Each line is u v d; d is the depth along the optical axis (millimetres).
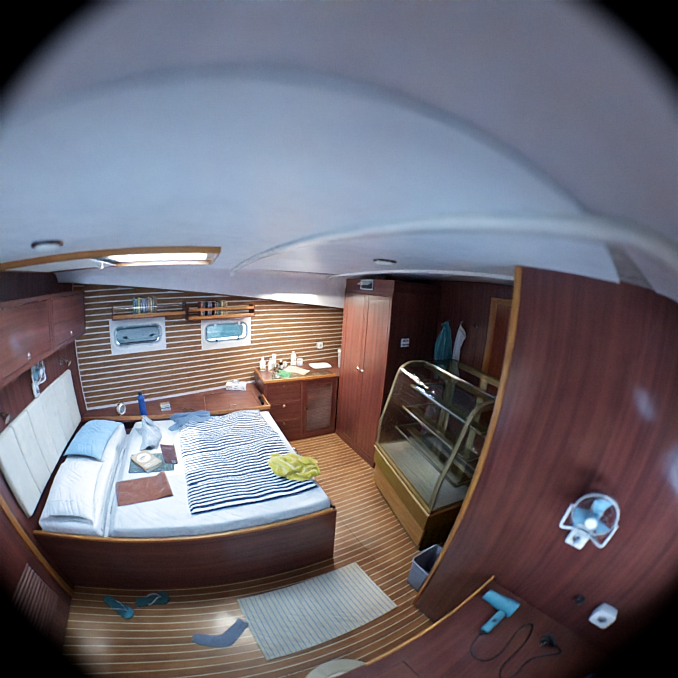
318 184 303
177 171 226
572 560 483
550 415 694
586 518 454
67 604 434
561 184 162
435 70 82
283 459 1685
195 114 122
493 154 154
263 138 175
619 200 125
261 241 964
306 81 101
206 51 65
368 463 2878
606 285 519
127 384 2224
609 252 300
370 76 97
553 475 652
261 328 3316
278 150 201
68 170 133
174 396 2638
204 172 243
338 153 206
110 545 802
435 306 2770
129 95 76
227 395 2873
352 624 1015
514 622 487
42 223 267
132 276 1851
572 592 420
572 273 617
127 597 764
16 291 768
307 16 51
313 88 108
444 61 72
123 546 847
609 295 514
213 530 1154
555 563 538
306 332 3757
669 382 335
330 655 774
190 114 120
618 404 485
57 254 688
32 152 74
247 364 3259
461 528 968
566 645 279
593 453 538
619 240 169
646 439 380
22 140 55
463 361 2565
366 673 390
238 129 155
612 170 93
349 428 3218
